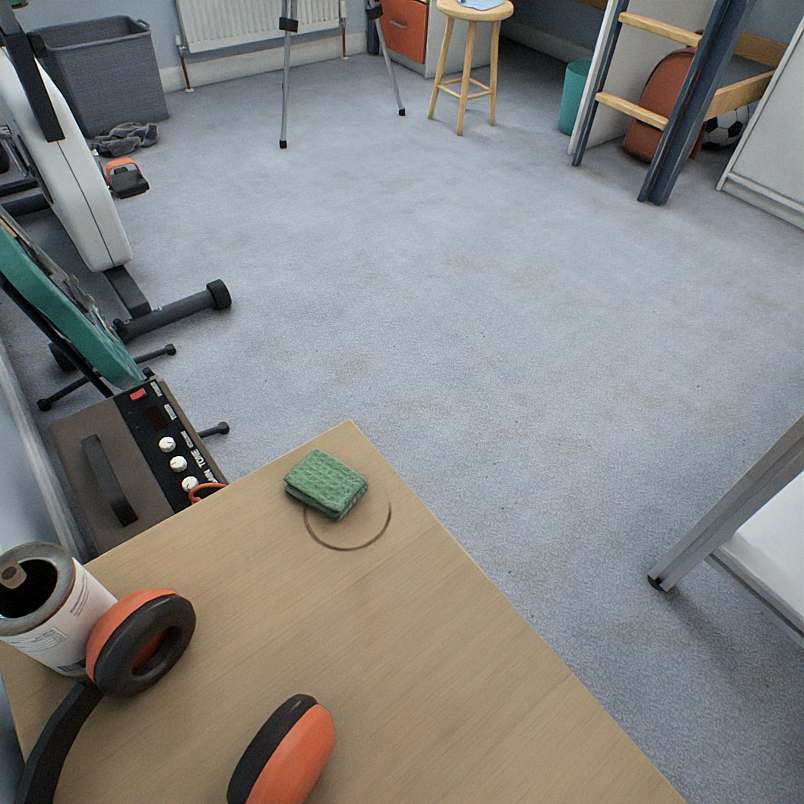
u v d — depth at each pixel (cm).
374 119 247.9
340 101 259.7
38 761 36.2
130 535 74.7
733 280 179.5
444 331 155.7
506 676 45.1
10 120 137.5
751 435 136.2
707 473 127.9
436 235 187.6
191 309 149.5
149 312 144.6
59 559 38.3
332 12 276.7
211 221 186.9
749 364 153.2
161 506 77.9
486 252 182.4
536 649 46.6
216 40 251.6
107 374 100.4
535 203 205.3
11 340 145.1
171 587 48.5
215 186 202.3
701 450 132.3
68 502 114.7
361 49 305.5
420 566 51.1
